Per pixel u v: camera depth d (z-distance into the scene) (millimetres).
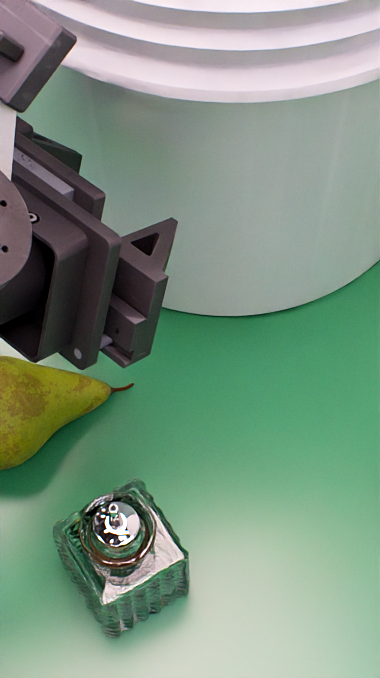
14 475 847
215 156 695
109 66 625
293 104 654
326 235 799
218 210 749
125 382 869
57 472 848
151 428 858
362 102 672
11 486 845
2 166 585
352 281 893
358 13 596
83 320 643
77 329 647
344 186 750
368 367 872
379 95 673
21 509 840
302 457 851
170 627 813
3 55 544
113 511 720
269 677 802
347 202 770
